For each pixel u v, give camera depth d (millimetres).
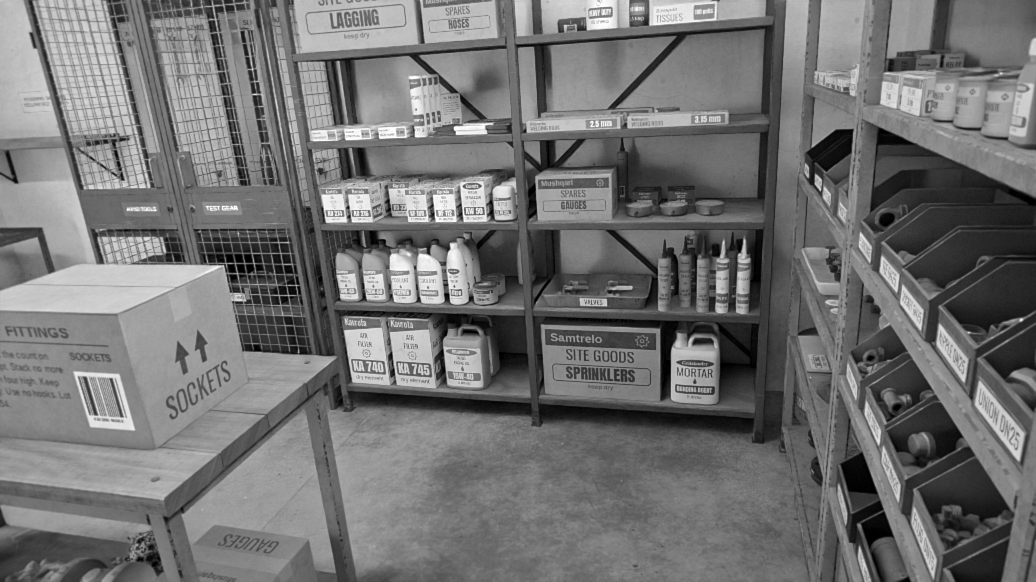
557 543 2259
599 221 2649
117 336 1240
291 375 1606
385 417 3165
